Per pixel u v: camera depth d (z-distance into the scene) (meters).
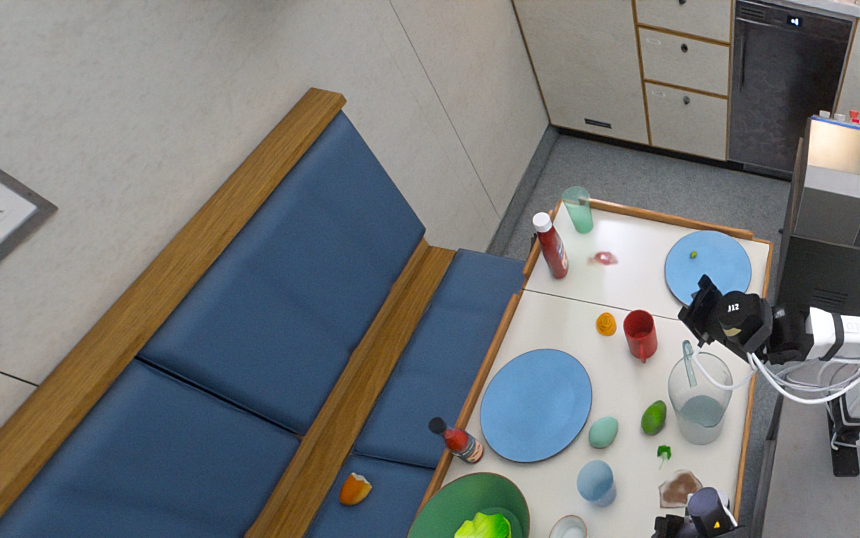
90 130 0.818
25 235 0.754
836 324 0.732
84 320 0.843
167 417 0.923
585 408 1.096
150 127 0.895
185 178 0.959
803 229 1.586
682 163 2.572
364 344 1.448
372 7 1.328
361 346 1.438
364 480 1.219
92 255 0.842
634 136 2.423
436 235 1.717
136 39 0.859
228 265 0.996
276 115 1.115
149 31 0.875
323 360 1.249
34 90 0.751
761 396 1.998
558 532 0.954
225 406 1.037
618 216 1.394
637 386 1.156
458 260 1.587
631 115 2.324
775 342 0.716
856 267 1.686
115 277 0.876
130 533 0.896
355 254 1.298
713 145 2.398
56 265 0.800
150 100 0.890
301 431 1.234
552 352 1.149
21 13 0.727
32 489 0.769
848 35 1.882
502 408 1.082
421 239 1.627
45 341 0.800
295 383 1.181
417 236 1.519
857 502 1.106
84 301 0.840
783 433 1.162
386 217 1.384
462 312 1.511
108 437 0.841
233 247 1.007
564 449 1.066
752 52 1.991
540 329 1.195
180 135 0.942
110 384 0.830
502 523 0.947
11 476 0.733
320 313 1.225
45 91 0.762
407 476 1.265
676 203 2.435
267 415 1.141
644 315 1.157
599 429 1.035
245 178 1.036
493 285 1.559
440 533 0.921
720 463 1.093
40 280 0.785
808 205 1.497
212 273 0.973
